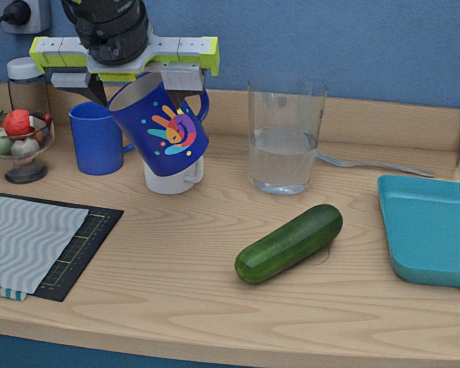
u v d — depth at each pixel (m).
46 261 0.539
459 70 0.782
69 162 0.766
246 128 0.865
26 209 0.624
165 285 0.520
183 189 0.688
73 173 0.734
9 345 0.500
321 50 0.794
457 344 0.447
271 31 0.787
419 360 0.437
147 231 0.607
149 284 0.521
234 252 0.575
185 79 0.460
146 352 0.466
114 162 0.731
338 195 0.697
